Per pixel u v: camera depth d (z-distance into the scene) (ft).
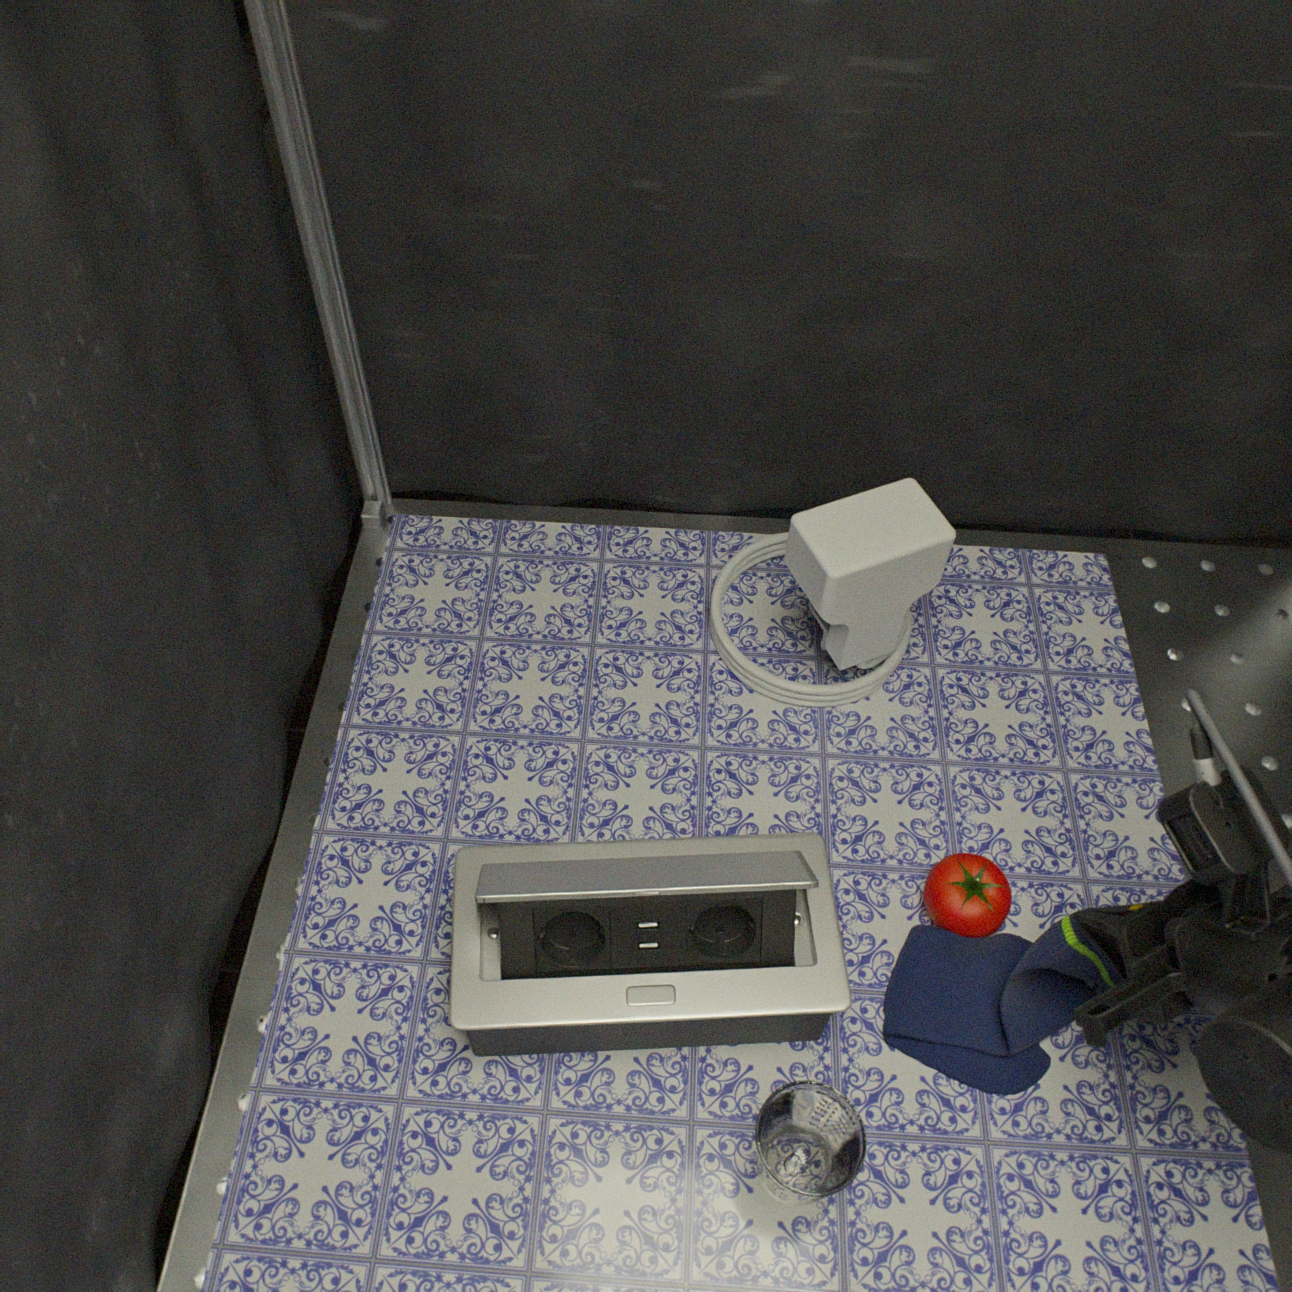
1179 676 3.000
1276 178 2.406
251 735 2.526
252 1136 2.293
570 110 2.405
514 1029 2.259
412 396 3.101
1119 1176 2.253
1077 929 2.207
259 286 2.474
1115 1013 1.822
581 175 2.531
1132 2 2.136
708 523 3.318
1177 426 2.990
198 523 2.193
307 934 2.553
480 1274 2.147
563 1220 2.205
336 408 6.390
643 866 2.315
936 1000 2.453
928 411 3.007
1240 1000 1.764
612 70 2.337
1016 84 2.290
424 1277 2.143
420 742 2.856
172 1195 4.956
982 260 2.627
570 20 2.252
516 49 2.291
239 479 2.443
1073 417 2.982
